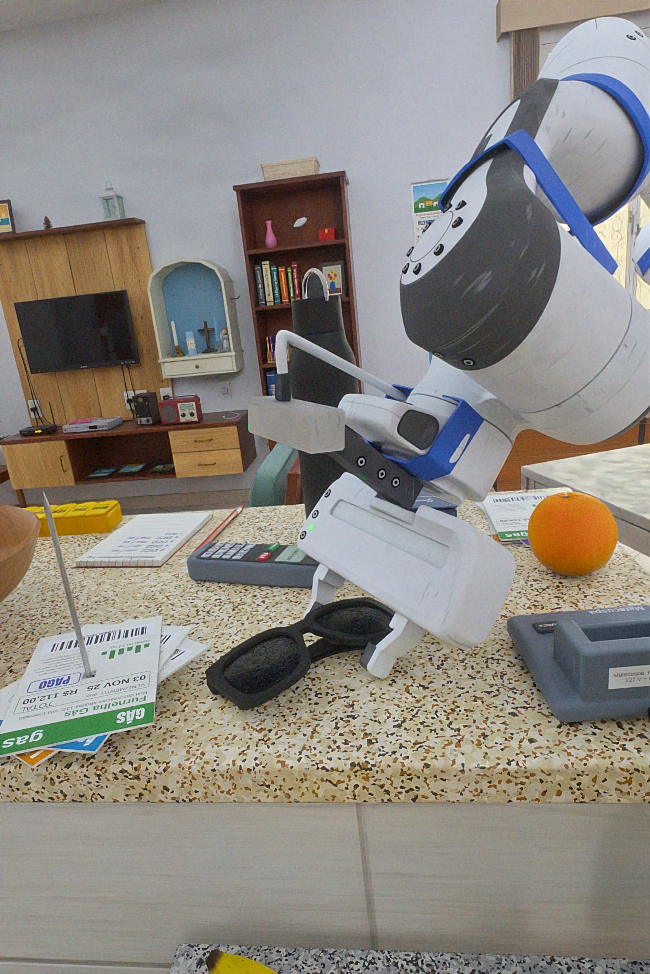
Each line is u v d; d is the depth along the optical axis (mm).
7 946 459
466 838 381
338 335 620
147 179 3611
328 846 395
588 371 349
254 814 394
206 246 3692
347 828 389
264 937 427
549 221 323
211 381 3945
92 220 3716
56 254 3766
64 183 3667
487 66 3258
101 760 383
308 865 402
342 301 3414
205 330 3792
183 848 409
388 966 374
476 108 3322
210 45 3364
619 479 968
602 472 1010
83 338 3810
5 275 3839
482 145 423
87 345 3821
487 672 428
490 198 325
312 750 372
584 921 392
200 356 3669
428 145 3401
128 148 3570
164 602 585
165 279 3766
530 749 354
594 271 340
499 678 420
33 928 450
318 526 523
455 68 3276
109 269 3760
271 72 3373
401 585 421
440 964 372
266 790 369
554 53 523
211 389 3961
